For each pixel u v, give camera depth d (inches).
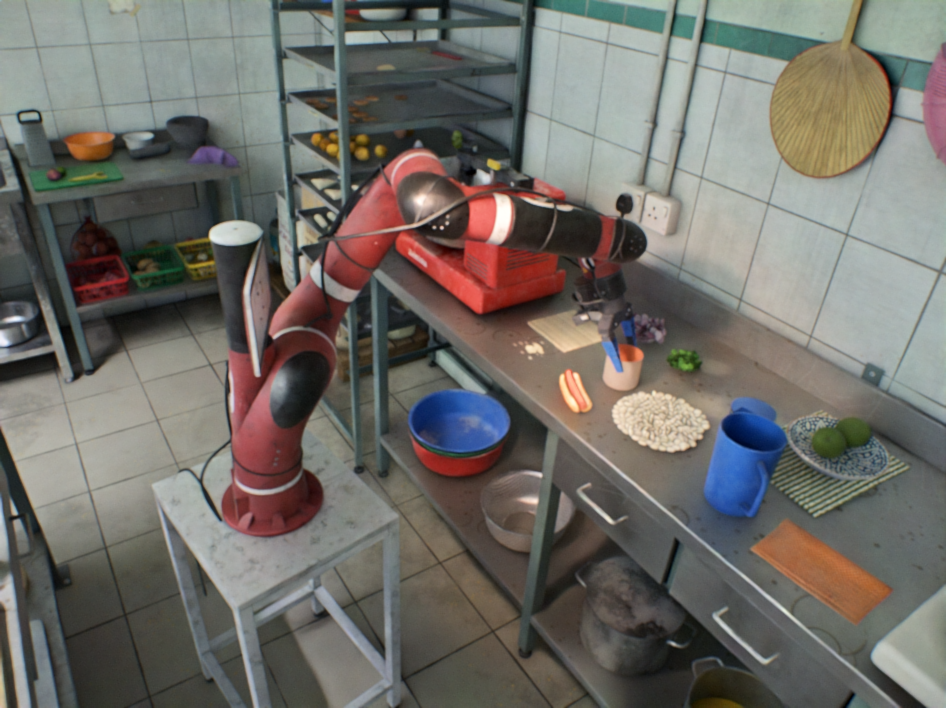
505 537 79.24
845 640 41.43
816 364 62.32
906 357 56.10
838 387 61.07
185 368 122.40
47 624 68.55
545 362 65.72
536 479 86.42
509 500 87.16
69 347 126.05
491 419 96.74
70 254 126.55
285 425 50.35
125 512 93.26
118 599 81.66
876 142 52.84
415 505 97.38
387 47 92.83
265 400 49.94
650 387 63.12
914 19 49.07
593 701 74.18
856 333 59.18
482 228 47.38
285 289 138.98
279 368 49.95
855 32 52.70
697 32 63.52
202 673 74.44
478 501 87.59
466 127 100.06
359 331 91.65
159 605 81.32
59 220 122.81
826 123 55.75
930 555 47.51
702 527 48.78
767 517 49.91
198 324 135.13
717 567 47.08
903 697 38.39
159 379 119.22
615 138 76.56
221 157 115.95
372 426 111.59
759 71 60.24
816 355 62.46
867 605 43.52
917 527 49.74
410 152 50.51
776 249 63.55
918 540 48.66
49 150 111.81
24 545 76.68
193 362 124.09
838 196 57.34
